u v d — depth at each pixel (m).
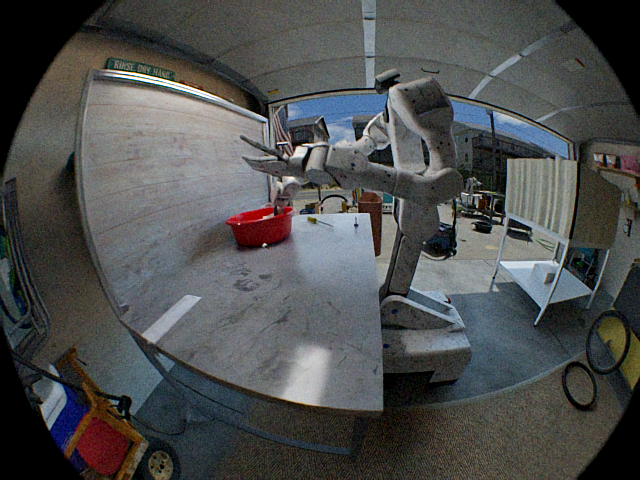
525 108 1.029
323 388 0.254
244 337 0.361
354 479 0.413
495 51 0.501
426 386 0.796
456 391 0.754
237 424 0.533
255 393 0.247
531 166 0.949
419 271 2.127
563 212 0.663
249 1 0.334
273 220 0.872
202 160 0.775
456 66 0.928
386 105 0.558
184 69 0.765
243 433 0.618
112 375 0.439
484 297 1.489
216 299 0.493
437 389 0.806
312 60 1.129
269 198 1.550
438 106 0.388
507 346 0.905
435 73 1.093
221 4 0.285
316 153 0.463
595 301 0.693
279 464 0.484
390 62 1.112
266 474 0.421
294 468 0.471
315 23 0.639
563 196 0.643
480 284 1.700
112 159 0.308
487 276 1.819
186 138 0.638
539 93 0.652
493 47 0.471
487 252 2.433
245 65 1.023
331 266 0.661
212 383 0.892
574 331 0.641
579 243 0.598
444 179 0.437
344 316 0.420
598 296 0.705
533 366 0.650
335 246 0.840
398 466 0.443
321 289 0.531
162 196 0.574
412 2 0.354
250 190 1.258
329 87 1.592
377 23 0.620
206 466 0.377
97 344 0.413
